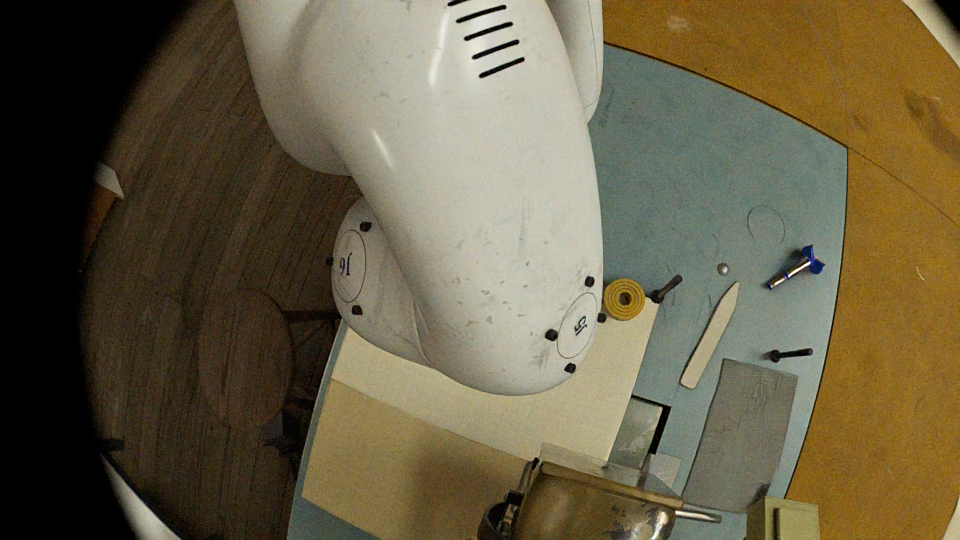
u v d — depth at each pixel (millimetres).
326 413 494
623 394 511
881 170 583
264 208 1385
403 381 506
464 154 96
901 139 601
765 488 489
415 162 93
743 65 603
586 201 137
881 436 508
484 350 132
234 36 1558
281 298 1332
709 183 561
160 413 1226
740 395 514
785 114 595
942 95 642
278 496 1212
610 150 564
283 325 781
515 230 114
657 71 591
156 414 1223
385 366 508
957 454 502
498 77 92
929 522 481
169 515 1144
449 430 498
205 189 1396
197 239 1358
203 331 767
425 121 88
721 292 536
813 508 303
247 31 91
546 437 500
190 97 1487
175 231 1361
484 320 124
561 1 206
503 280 119
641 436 504
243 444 1236
